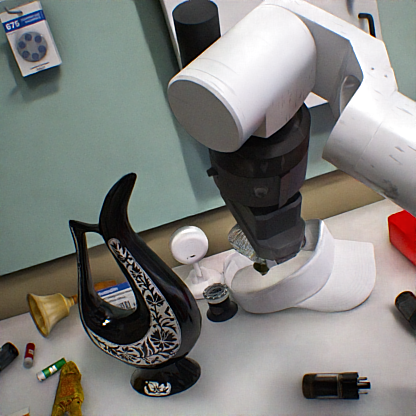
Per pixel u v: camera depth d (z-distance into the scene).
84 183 0.751
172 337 0.536
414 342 0.553
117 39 0.669
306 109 0.376
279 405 0.527
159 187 0.777
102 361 0.676
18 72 0.663
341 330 0.609
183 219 0.832
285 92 0.318
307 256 0.783
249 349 0.624
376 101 0.278
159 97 0.716
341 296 0.638
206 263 0.847
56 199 0.754
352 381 0.493
